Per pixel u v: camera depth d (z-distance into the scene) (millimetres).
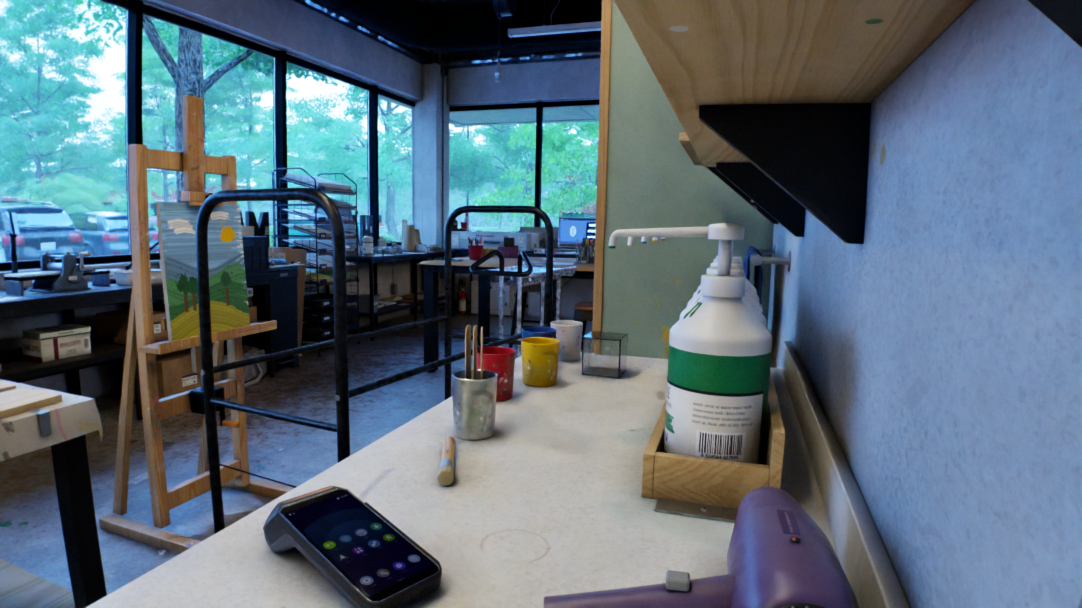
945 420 347
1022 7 254
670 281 2315
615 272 2377
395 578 476
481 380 838
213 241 2379
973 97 321
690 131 835
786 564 388
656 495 675
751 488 641
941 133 378
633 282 2359
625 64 2276
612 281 2385
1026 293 252
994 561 260
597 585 510
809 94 579
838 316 748
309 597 481
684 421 683
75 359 3277
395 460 775
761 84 548
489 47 6291
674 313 2324
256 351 4757
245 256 4489
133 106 4300
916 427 403
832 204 624
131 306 2185
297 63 6018
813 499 675
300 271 5451
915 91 440
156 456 2241
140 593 469
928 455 372
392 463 765
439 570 494
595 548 570
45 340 3186
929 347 388
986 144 303
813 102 615
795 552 401
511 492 689
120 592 467
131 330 2199
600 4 5687
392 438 855
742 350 651
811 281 1033
